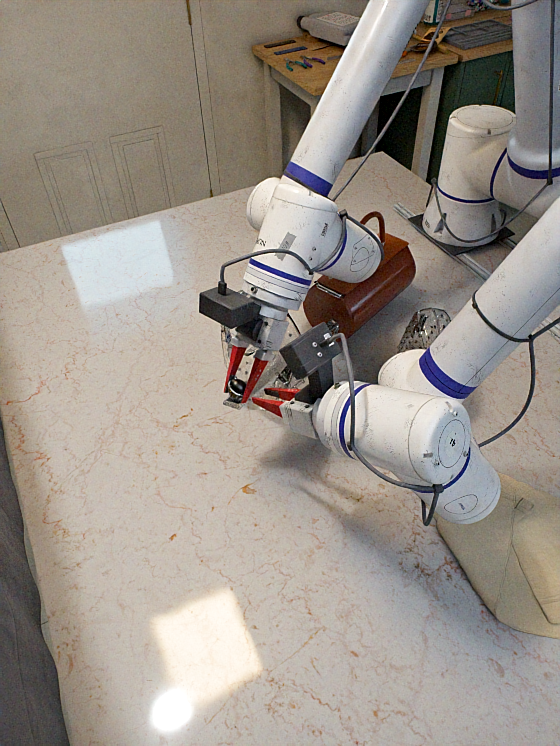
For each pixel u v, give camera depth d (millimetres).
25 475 1074
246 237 1605
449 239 1500
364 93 948
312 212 830
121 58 2124
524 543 951
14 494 1024
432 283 1441
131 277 1490
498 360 766
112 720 794
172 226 1653
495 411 1152
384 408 683
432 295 1409
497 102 2372
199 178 2562
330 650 848
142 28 2094
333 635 863
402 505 1011
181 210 1712
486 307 733
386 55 932
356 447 709
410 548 955
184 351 1294
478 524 962
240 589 914
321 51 2216
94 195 2399
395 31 919
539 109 1091
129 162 2374
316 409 775
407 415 658
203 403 1186
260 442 1113
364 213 1675
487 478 753
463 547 928
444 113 2343
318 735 775
